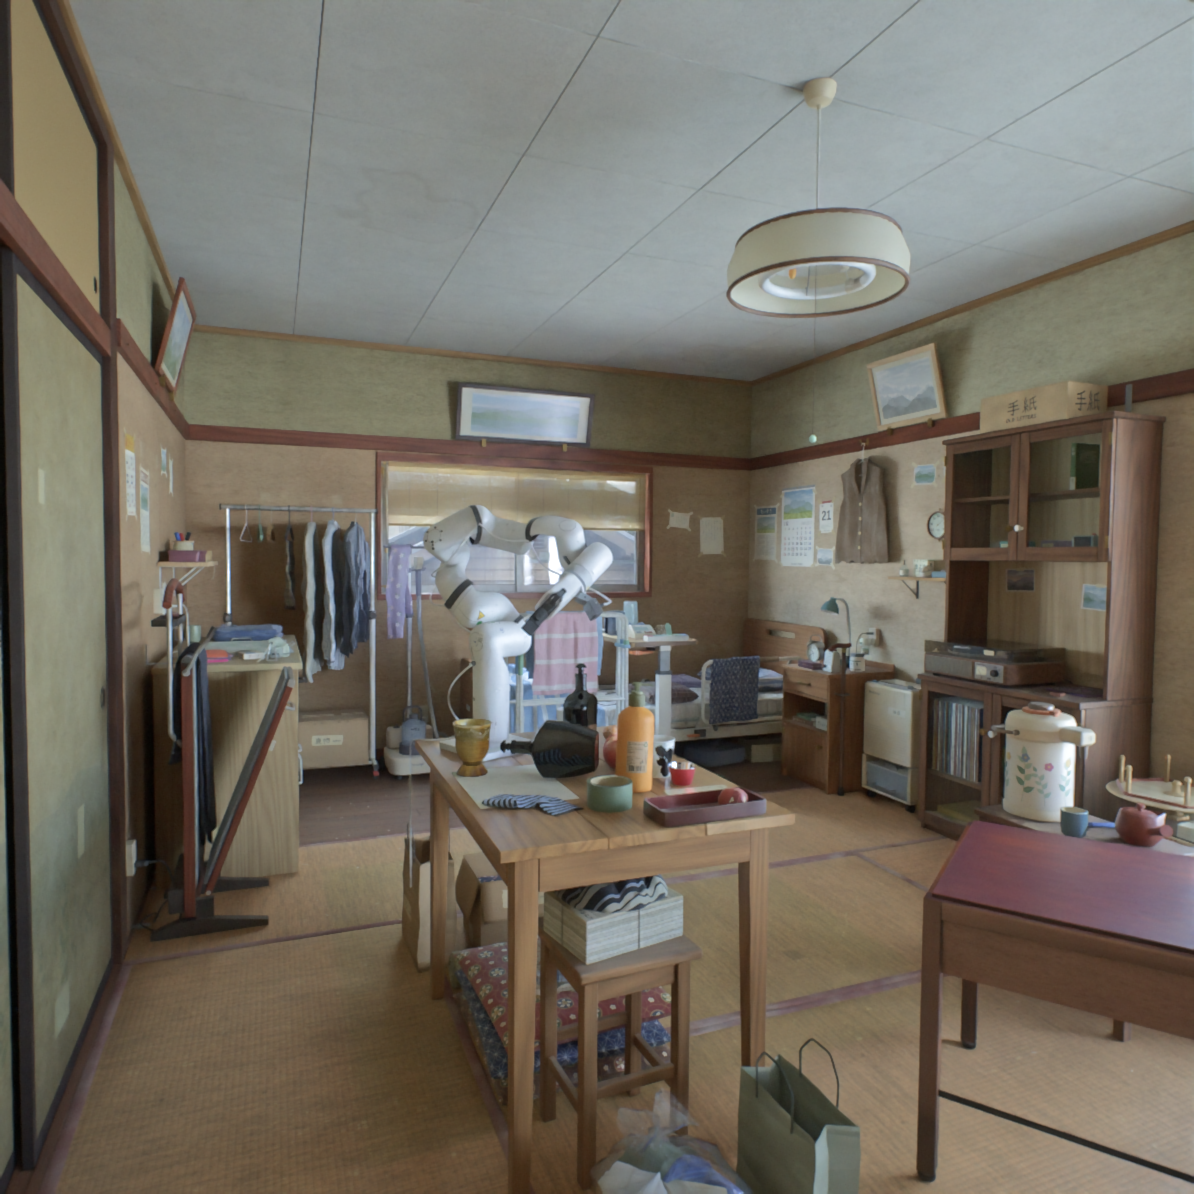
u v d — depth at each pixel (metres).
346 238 3.132
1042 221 2.922
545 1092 1.723
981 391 3.797
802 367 5.035
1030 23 1.849
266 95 2.164
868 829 3.632
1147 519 2.985
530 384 5.029
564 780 1.831
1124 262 3.156
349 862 3.190
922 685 3.617
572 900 1.605
